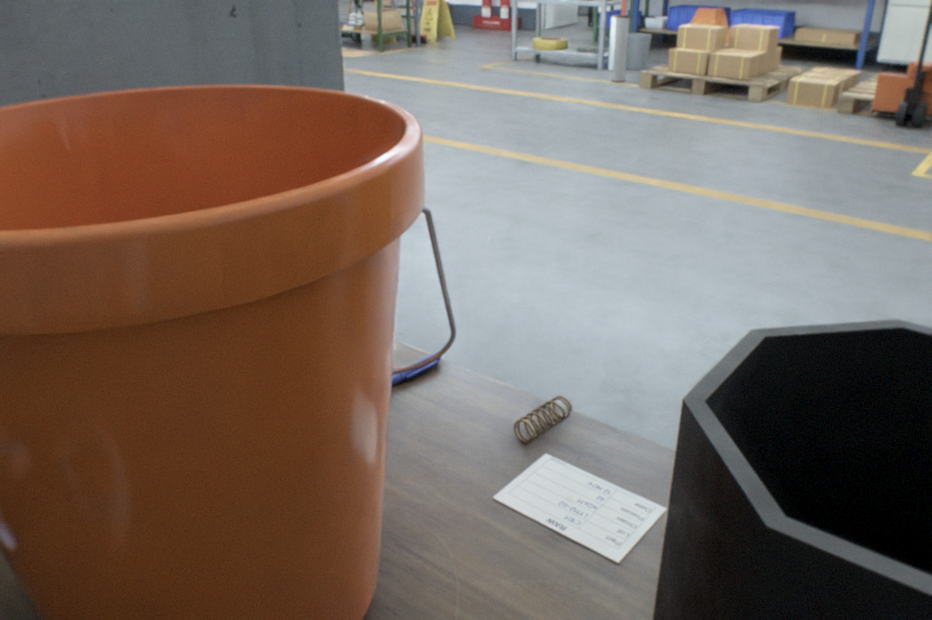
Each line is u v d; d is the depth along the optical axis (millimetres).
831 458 370
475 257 3097
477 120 5288
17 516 318
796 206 3621
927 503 361
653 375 2272
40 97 604
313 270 284
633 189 3872
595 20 8744
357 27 8478
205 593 343
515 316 2626
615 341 2461
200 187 482
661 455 587
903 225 3382
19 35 580
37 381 272
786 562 229
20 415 281
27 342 263
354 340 336
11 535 331
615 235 3300
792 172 4120
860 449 369
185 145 473
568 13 10356
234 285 265
